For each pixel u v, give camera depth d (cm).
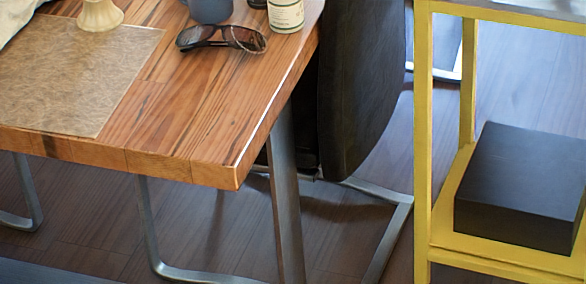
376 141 238.1
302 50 202.7
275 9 202.5
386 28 228.5
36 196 277.5
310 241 274.3
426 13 213.2
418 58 220.1
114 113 191.5
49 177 297.8
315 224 278.4
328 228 277.1
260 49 199.4
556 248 244.0
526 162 252.4
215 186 183.4
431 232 252.6
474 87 264.9
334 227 277.2
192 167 182.5
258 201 285.8
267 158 231.0
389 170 291.2
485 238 249.8
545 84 313.0
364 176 290.1
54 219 285.8
